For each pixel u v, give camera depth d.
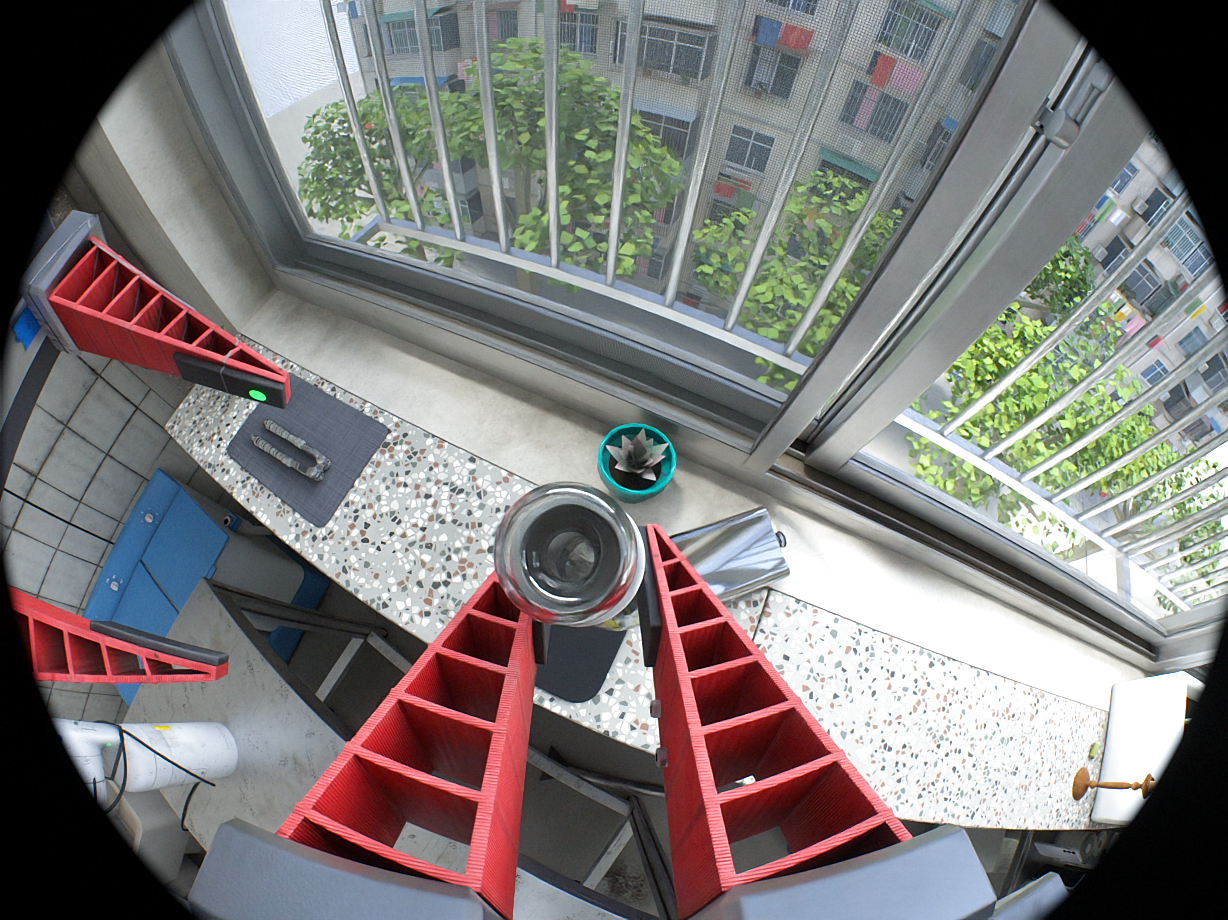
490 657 0.066
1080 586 0.397
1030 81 0.093
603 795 0.967
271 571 0.957
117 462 0.653
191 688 0.429
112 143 0.210
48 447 0.438
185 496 0.799
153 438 0.755
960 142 0.139
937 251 0.193
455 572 0.444
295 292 0.596
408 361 0.563
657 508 0.498
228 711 0.430
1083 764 0.340
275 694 0.460
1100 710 0.380
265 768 0.405
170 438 0.814
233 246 0.488
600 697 0.400
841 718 0.399
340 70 0.221
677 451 0.523
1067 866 0.493
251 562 0.873
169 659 0.051
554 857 0.963
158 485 0.755
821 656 0.431
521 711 0.055
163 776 0.255
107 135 0.196
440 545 0.455
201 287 0.475
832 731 0.392
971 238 0.223
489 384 0.555
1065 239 0.159
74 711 0.487
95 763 0.166
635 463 0.445
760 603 0.456
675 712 0.054
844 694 0.411
